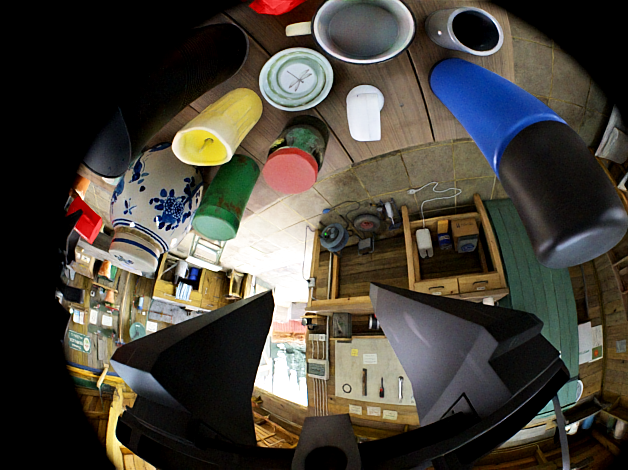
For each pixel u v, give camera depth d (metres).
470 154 0.908
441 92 0.114
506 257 1.140
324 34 0.059
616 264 0.497
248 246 2.164
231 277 2.890
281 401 2.112
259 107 0.149
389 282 1.931
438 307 0.053
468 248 1.403
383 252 2.050
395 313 0.077
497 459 0.925
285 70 0.107
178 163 0.151
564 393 0.646
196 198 0.221
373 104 0.122
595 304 0.855
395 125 0.213
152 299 1.768
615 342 0.521
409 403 1.491
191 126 0.077
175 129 0.120
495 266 1.111
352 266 2.170
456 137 0.217
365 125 0.142
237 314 0.057
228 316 0.051
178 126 0.119
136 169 0.085
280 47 0.074
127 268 0.609
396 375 1.623
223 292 2.932
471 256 1.630
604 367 0.604
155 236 0.157
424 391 0.061
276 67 0.098
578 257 0.055
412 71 0.121
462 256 1.670
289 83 0.127
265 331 0.080
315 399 1.923
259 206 0.387
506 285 1.116
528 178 0.059
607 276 0.704
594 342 0.775
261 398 2.284
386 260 2.008
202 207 0.190
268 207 1.473
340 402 1.788
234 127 0.120
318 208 1.561
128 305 1.317
